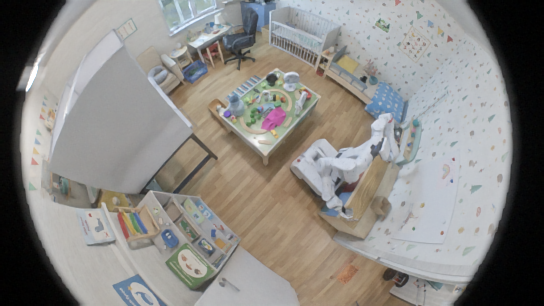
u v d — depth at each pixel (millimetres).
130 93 579
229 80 2624
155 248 757
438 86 1094
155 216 857
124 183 849
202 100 2470
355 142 2194
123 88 523
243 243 1699
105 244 372
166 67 2286
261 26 2960
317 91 2536
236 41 2120
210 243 1087
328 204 1147
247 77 2644
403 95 2140
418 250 466
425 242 449
